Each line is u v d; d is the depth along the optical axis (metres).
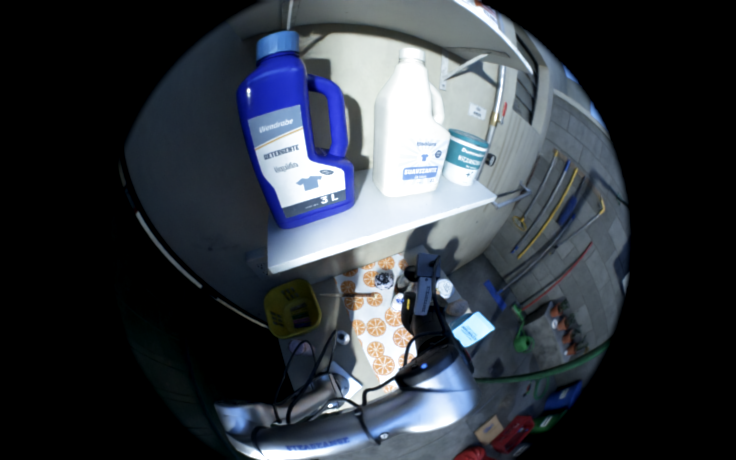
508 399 0.627
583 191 0.412
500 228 1.527
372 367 0.467
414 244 0.817
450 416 0.062
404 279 0.594
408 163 0.261
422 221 0.285
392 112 0.193
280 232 0.255
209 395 0.130
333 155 0.231
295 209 0.230
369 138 0.347
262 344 0.681
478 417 0.609
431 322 0.235
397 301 0.555
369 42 0.156
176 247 0.257
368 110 0.291
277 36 0.052
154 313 0.111
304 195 0.221
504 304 1.377
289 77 0.101
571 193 0.561
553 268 0.895
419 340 0.211
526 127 0.476
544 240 0.985
